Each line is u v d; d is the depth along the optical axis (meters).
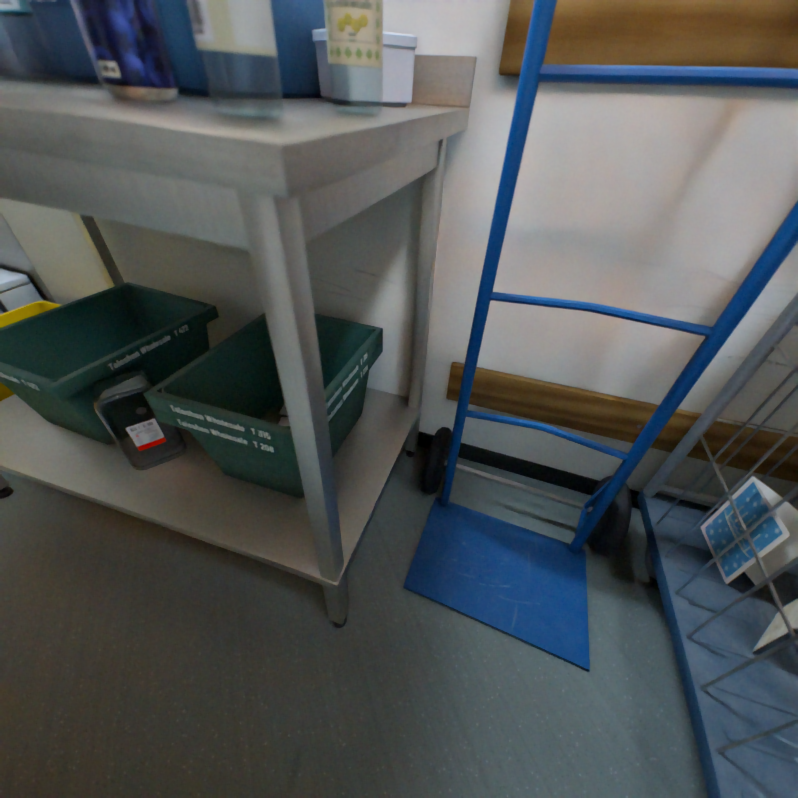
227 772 0.658
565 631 0.834
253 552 0.716
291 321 0.342
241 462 0.768
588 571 0.947
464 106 0.666
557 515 1.065
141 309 1.102
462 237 0.811
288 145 0.240
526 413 1.006
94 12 0.326
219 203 0.303
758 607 0.735
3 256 1.361
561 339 0.875
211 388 0.785
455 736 0.702
